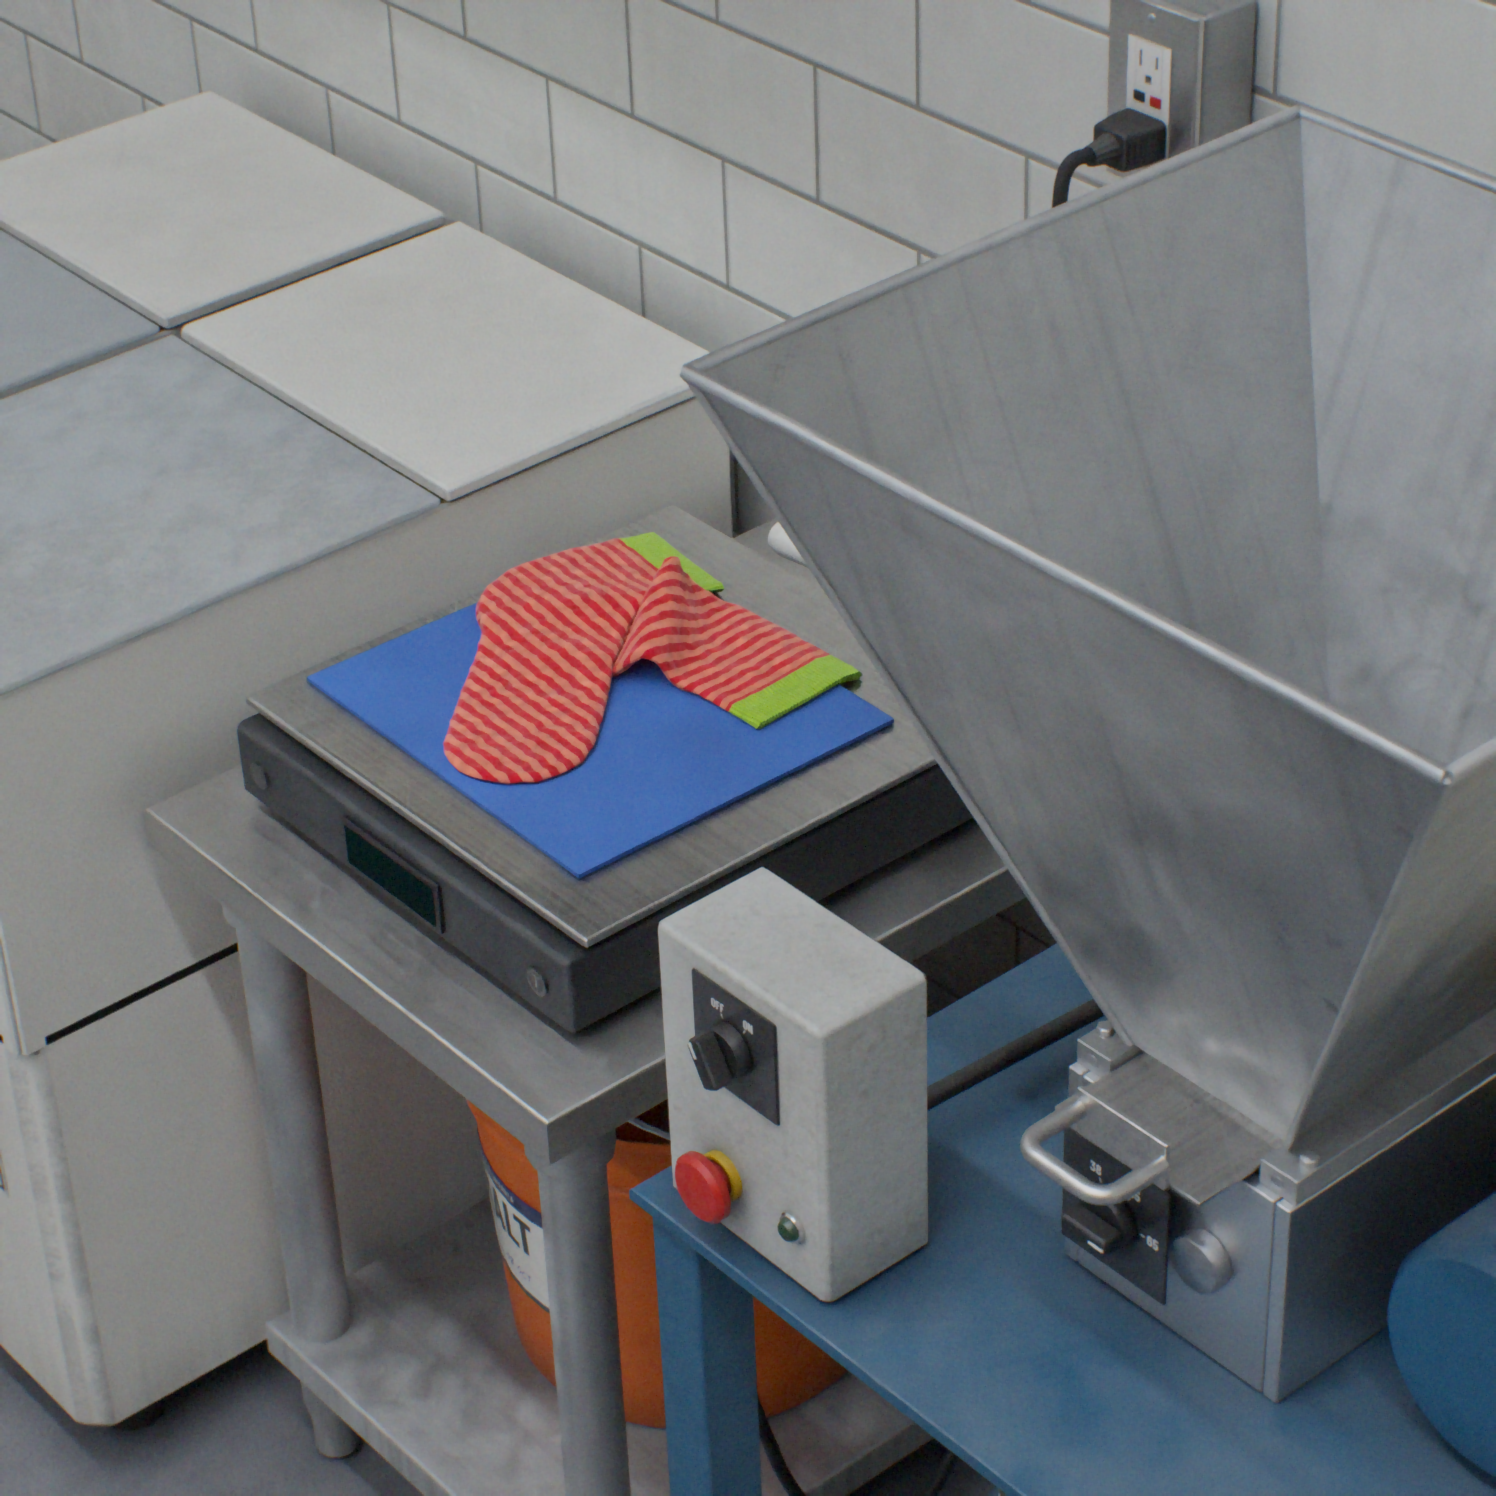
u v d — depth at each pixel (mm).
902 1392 1754
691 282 2518
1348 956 1485
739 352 1607
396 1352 2432
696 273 2509
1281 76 1984
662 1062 1994
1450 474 1756
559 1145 1964
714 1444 1954
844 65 2286
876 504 1537
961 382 1682
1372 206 1778
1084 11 2089
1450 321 1749
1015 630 1516
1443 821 1364
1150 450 1751
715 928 1777
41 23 3154
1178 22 1960
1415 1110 1708
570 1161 2022
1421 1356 1680
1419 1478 1693
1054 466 1716
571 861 2020
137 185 2727
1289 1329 1714
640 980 2013
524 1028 2020
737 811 2063
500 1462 2341
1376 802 1367
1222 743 1436
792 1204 1789
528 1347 2408
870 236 2335
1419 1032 1680
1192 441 1767
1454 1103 1730
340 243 2629
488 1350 2430
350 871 2154
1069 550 1722
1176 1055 1718
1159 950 1641
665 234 2520
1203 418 1771
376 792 2096
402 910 2119
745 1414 1961
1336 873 1438
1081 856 1635
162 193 2714
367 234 2640
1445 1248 1642
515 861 2029
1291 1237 1678
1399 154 1762
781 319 2450
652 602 2185
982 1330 1789
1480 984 1686
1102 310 1732
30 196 2717
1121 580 1742
